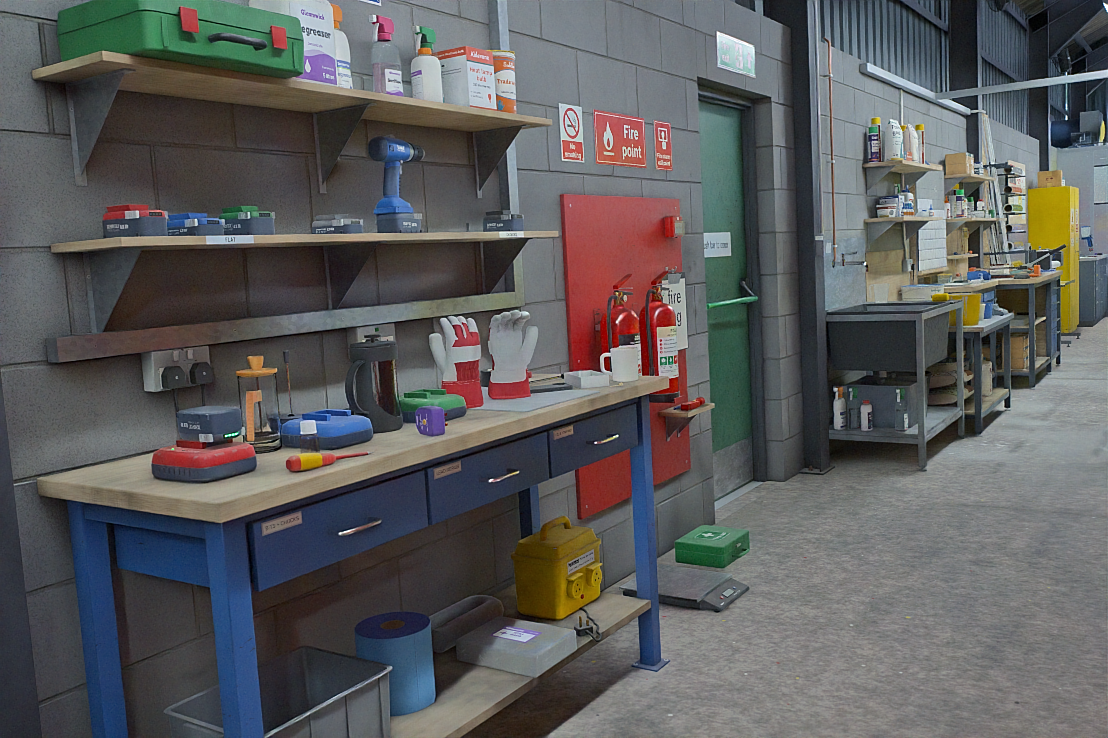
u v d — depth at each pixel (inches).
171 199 87.69
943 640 124.68
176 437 88.35
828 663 119.80
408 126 113.24
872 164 255.77
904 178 289.45
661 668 121.02
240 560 69.51
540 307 135.68
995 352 321.14
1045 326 350.83
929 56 351.68
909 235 290.52
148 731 86.31
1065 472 207.56
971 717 104.34
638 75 157.93
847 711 107.26
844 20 271.77
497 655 101.75
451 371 99.70
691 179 174.17
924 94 302.80
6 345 75.86
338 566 104.85
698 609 140.36
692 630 132.71
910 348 214.73
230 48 78.30
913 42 335.10
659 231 162.86
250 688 70.34
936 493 196.52
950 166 326.46
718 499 199.53
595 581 119.00
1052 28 501.48
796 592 144.97
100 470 79.47
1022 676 113.29
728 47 186.31
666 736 104.01
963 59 361.05
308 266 100.98
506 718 110.21
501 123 116.58
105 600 79.42
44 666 78.57
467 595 123.02
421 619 96.69
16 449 76.57
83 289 80.97
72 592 80.44
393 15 111.01
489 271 124.52
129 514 74.43
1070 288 476.18
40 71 76.54
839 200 242.33
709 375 195.42
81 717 81.18
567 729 106.81
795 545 167.73
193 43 75.49
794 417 217.90
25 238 76.99
